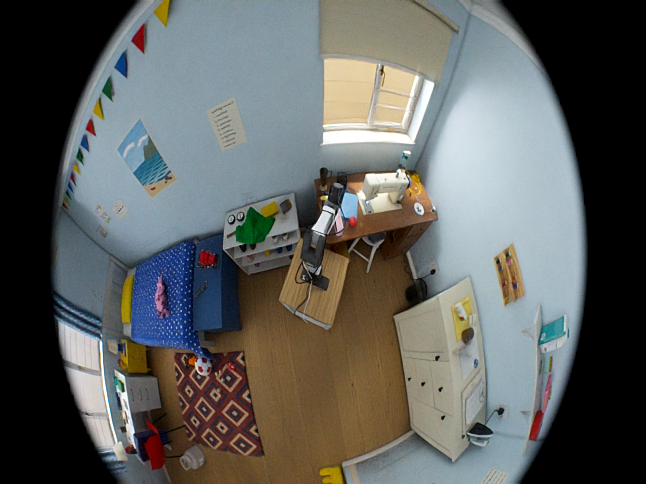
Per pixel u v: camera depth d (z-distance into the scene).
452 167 0.933
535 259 0.264
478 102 0.461
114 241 0.824
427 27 0.345
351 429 1.256
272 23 0.394
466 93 0.528
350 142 1.111
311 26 0.448
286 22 0.407
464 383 0.641
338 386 1.430
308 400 1.380
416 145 1.195
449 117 0.790
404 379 1.410
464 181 0.839
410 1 0.244
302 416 1.317
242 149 0.959
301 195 1.506
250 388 1.397
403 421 1.233
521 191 0.330
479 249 0.789
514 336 0.402
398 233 1.478
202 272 1.344
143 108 0.344
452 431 0.549
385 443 1.156
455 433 0.512
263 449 1.145
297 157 1.154
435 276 1.386
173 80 0.375
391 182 1.024
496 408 0.389
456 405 0.596
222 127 0.772
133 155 0.489
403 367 1.454
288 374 1.471
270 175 1.224
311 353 1.548
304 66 0.632
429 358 0.970
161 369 1.300
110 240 0.761
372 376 1.451
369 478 0.776
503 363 0.458
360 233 1.130
